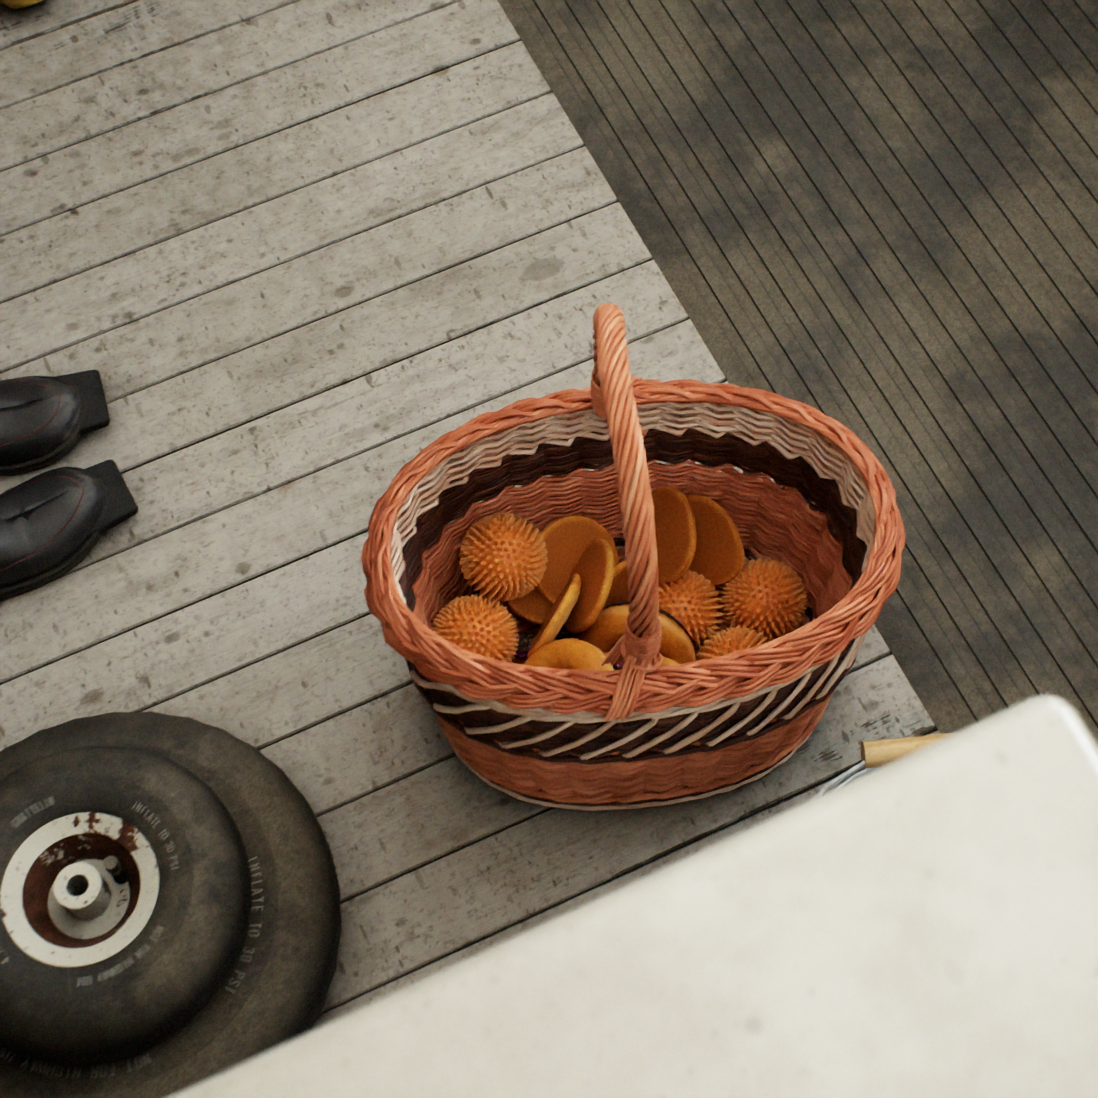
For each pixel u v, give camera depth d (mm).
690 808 1691
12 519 1794
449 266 1972
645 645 1393
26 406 1856
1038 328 1909
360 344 1929
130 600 1804
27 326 1953
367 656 1769
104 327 1950
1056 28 2088
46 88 2099
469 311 1944
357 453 1873
